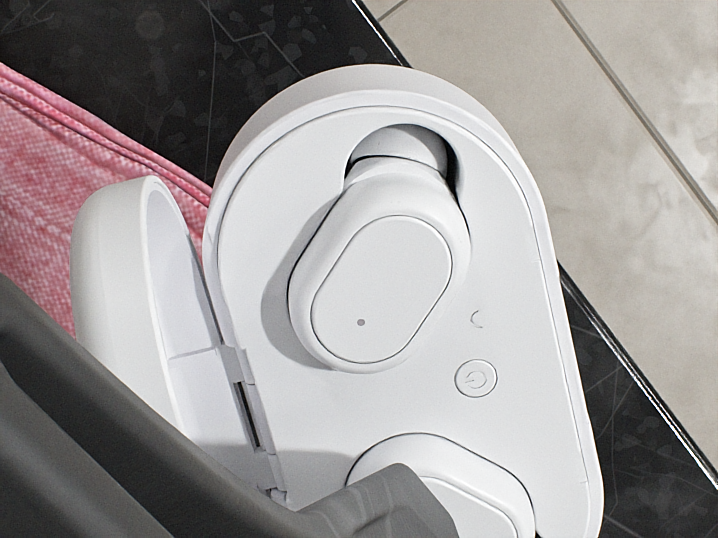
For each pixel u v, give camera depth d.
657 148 1.175
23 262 0.302
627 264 1.178
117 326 0.149
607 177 1.174
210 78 0.316
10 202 0.299
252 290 0.181
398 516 0.166
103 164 0.296
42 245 0.301
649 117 1.173
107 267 0.152
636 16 1.168
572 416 0.189
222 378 0.190
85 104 0.315
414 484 0.178
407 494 0.172
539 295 0.183
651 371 1.184
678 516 0.328
